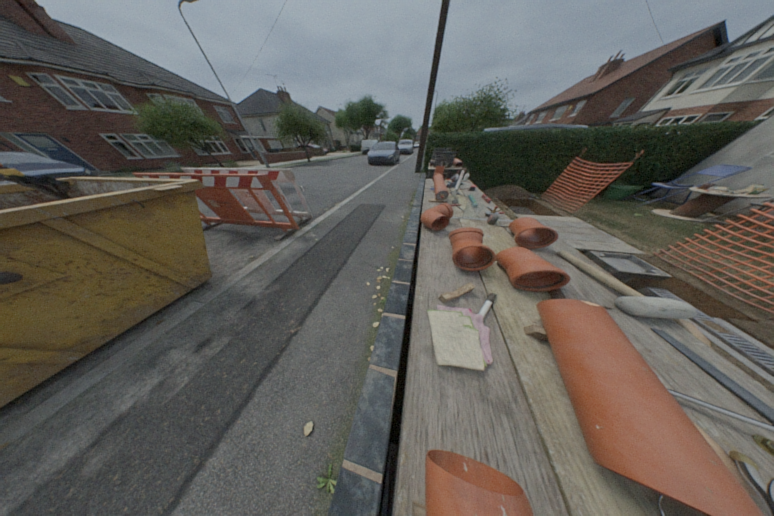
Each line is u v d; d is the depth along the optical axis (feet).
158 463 2.057
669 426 0.616
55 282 2.610
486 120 21.046
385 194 12.715
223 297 4.325
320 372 2.840
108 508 1.806
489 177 12.133
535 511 0.664
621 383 0.739
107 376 2.869
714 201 6.997
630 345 0.869
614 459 0.618
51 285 2.584
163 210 3.576
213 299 4.276
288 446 2.148
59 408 2.524
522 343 1.212
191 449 2.147
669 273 4.677
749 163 7.293
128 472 2.005
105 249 2.924
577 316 1.030
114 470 2.020
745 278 4.372
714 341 3.158
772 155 6.807
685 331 1.256
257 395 2.597
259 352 3.141
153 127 26.887
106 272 3.039
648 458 0.578
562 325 1.039
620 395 0.713
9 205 4.224
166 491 1.887
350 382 2.711
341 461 2.036
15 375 2.457
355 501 1.054
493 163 11.025
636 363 0.790
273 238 7.051
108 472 2.009
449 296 1.465
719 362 1.080
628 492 0.694
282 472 1.978
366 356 3.037
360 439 1.276
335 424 2.307
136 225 3.266
